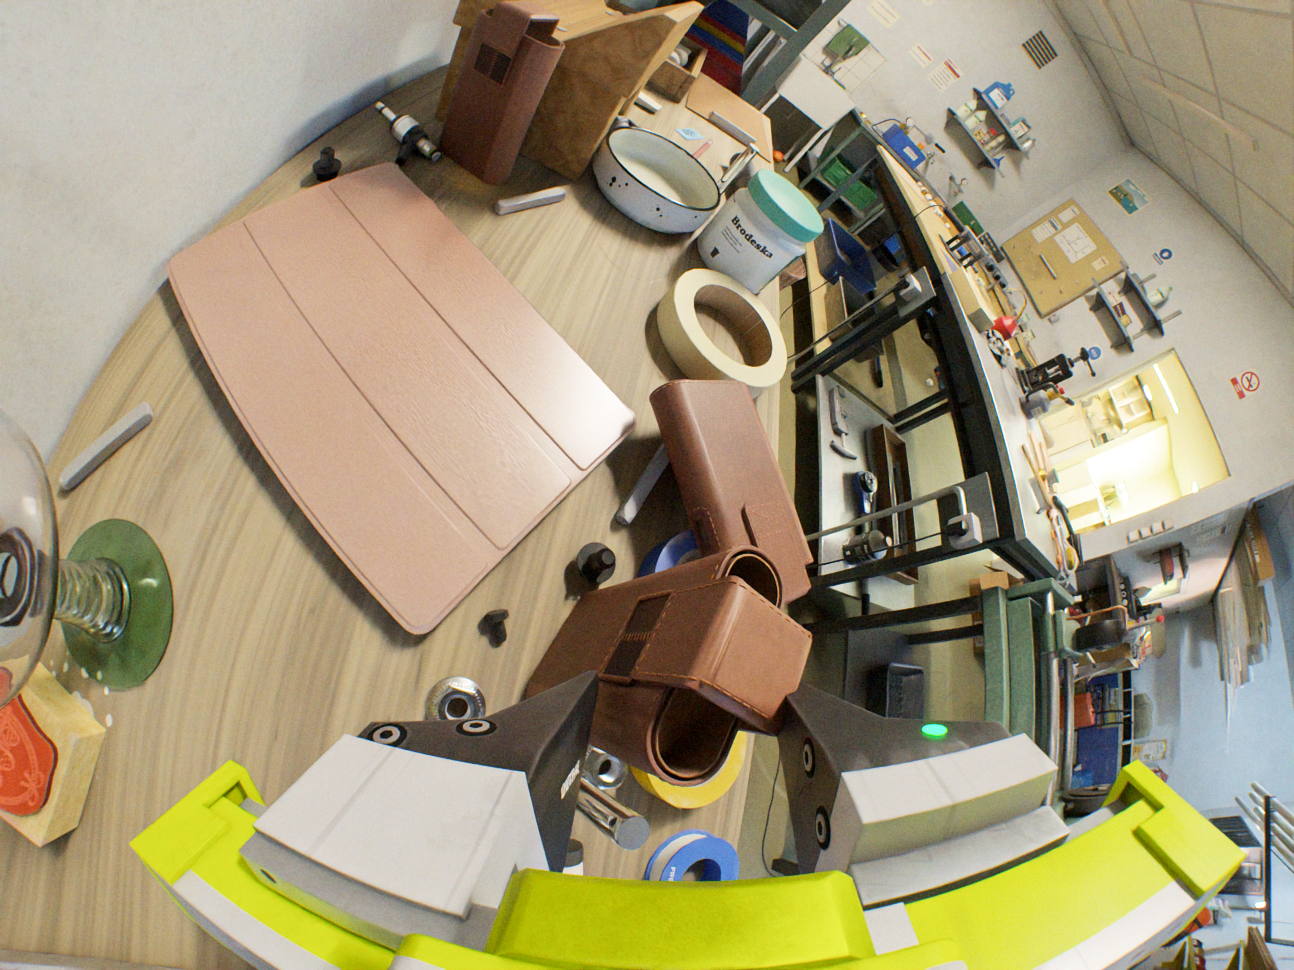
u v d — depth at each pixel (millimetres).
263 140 159
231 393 143
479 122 234
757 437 252
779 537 227
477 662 178
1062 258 2596
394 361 191
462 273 226
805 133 3005
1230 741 1557
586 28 240
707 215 346
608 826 108
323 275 181
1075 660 2646
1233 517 1202
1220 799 1342
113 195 72
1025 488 918
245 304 154
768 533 224
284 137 177
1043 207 2850
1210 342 1358
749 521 221
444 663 171
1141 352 1905
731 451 236
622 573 231
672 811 195
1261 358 974
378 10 163
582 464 227
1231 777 1348
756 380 305
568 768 84
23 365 54
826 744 68
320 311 176
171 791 81
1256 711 1401
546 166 310
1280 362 840
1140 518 1750
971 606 971
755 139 551
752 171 444
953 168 2963
